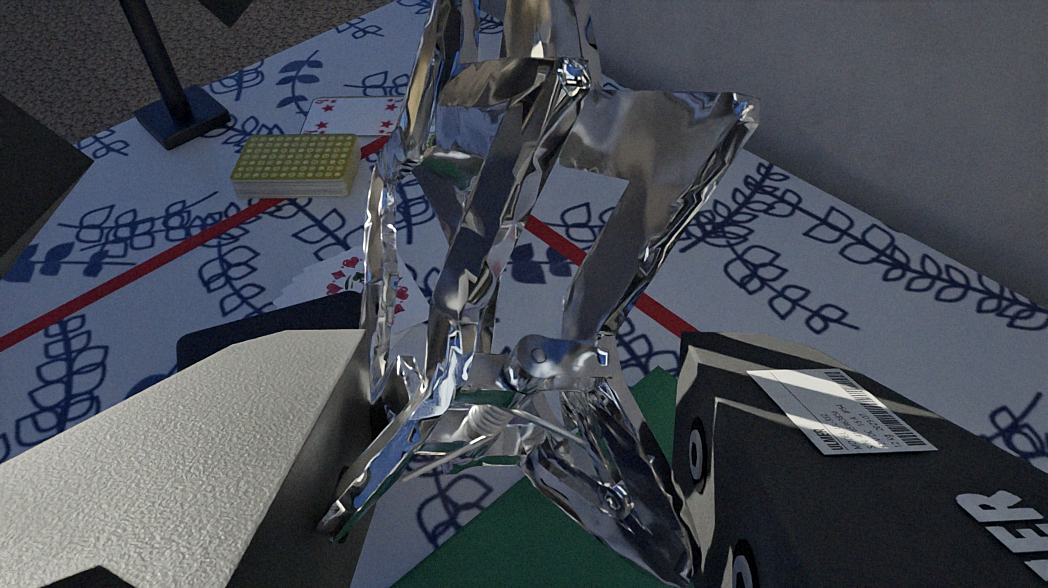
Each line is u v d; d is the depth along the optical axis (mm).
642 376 482
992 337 489
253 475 66
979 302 508
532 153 60
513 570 401
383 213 115
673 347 496
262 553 61
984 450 72
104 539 58
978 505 63
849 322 503
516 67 64
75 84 2463
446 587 397
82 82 2468
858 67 562
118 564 55
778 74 618
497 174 65
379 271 108
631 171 77
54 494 64
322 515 74
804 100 612
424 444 89
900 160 577
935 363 478
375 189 122
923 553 57
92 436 73
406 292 537
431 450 90
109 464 68
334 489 75
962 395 462
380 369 110
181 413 78
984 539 59
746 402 80
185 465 68
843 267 535
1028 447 437
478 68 74
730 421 76
